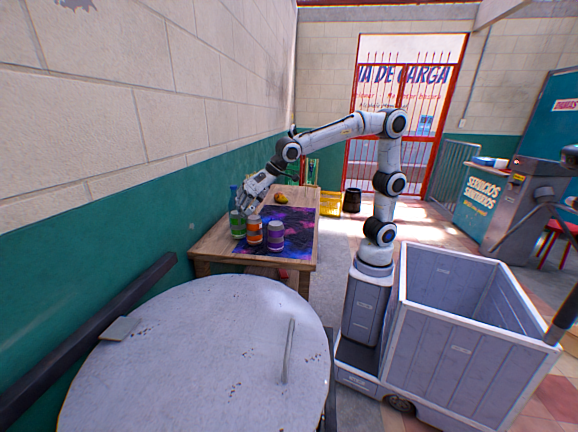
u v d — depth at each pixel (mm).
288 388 442
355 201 3511
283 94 2775
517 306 992
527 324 910
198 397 422
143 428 381
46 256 449
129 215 637
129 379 448
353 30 3367
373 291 1130
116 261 607
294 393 435
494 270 1227
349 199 3525
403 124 889
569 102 2963
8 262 395
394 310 1041
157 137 721
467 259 1265
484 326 826
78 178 496
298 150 804
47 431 479
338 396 1226
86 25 490
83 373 465
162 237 781
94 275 550
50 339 469
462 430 1021
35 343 444
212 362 480
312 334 556
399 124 882
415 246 1352
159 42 700
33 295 434
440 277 1358
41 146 428
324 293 1929
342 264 2315
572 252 2675
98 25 515
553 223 2281
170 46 749
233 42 1230
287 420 399
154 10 672
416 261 1384
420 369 997
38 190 428
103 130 544
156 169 727
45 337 460
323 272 2188
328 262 2340
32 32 404
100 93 530
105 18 530
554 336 751
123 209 616
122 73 583
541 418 1172
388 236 1084
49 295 460
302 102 3817
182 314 593
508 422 910
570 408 1218
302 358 497
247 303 633
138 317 587
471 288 1309
